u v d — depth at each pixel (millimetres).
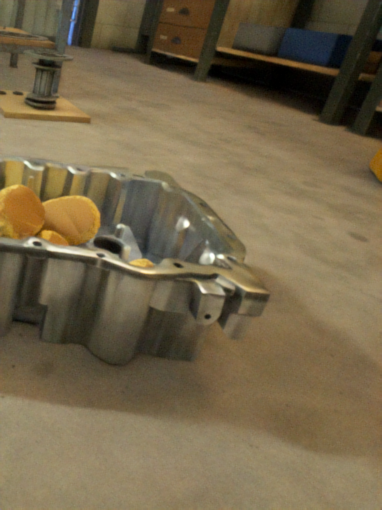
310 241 706
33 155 929
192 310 370
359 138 1527
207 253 450
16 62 2071
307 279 594
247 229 718
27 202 476
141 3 3636
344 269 633
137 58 3285
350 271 629
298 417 377
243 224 735
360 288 589
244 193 874
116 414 357
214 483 313
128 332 387
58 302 399
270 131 1452
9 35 1576
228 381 405
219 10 2304
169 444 338
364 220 819
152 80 2254
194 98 1887
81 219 504
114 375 395
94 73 2228
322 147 1330
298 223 767
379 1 1538
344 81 1649
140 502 295
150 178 566
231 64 2507
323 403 395
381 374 439
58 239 461
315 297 555
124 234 563
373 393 414
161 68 2843
